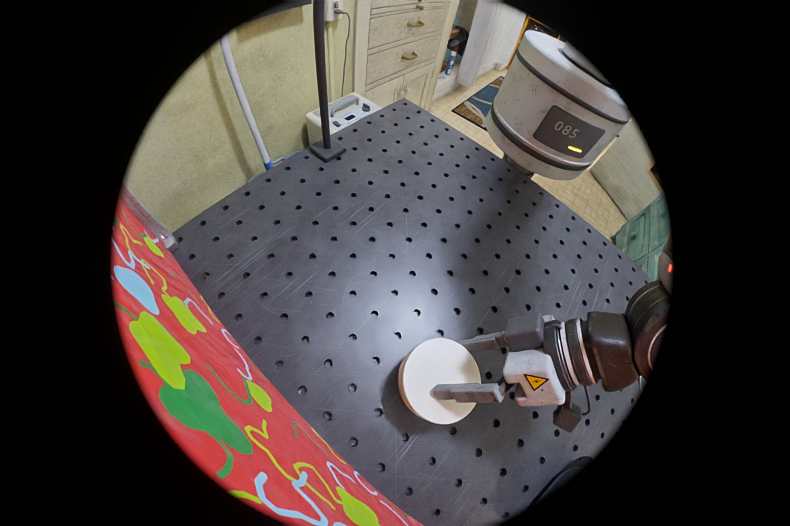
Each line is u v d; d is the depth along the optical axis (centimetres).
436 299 42.5
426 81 157.5
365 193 51.1
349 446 31.1
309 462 21.1
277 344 35.8
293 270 41.3
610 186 177.2
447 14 122.6
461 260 46.8
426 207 51.6
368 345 37.6
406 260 45.2
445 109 198.1
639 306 17.8
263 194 47.5
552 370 19.7
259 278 39.9
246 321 36.5
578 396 37.8
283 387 33.3
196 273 38.6
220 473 10.0
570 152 54.3
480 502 30.2
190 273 38.4
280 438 20.6
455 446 32.7
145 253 25.9
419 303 41.8
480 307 43.0
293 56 79.8
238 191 47.1
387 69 120.8
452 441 32.9
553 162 57.9
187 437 10.2
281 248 42.9
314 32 33.3
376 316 41.0
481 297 43.9
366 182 52.5
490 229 51.3
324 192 49.7
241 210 45.2
